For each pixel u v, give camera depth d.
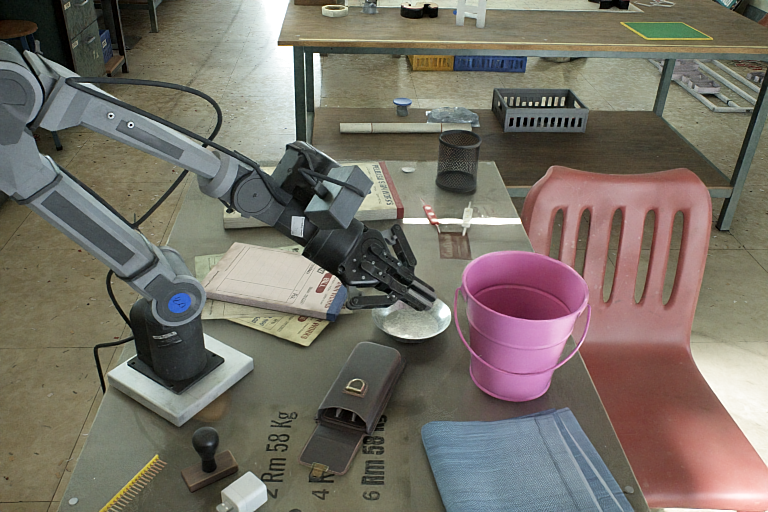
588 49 2.529
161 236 2.851
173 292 0.777
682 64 4.945
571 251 1.562
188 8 6.182
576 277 0.860
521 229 1.251
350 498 0.745
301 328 0.981
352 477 0.768
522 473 0.763
